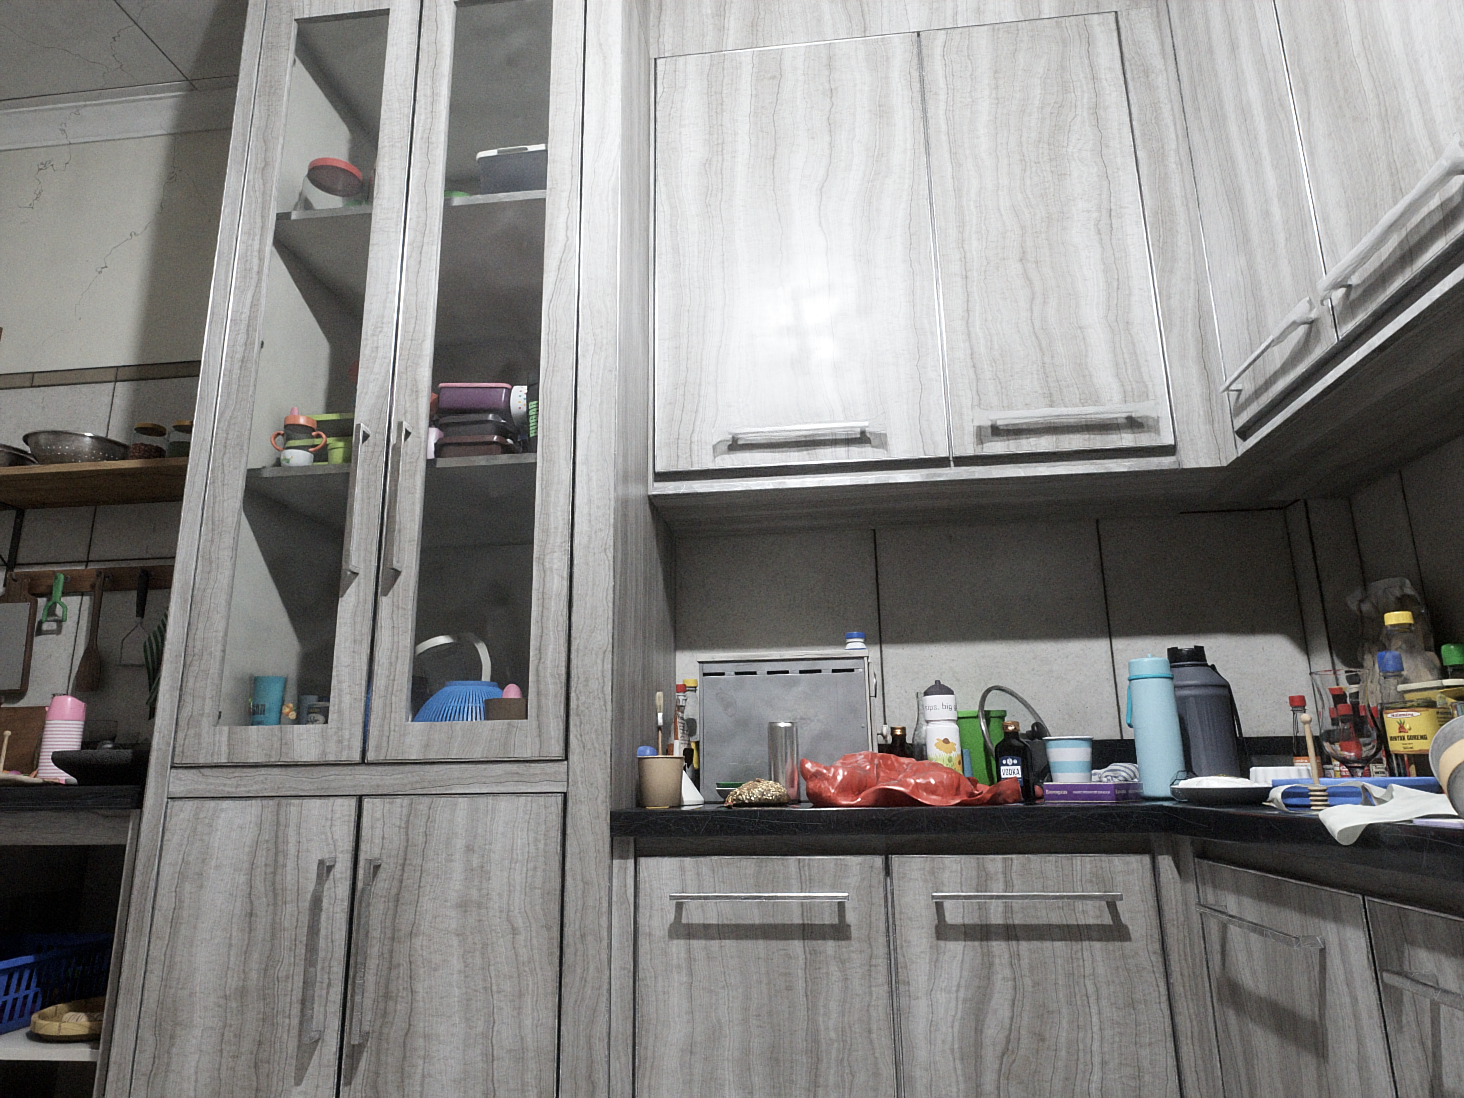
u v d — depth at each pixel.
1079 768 1.641
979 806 1.381
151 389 2.463
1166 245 1.855
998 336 1.850
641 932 1.412
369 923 1.453
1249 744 1.922
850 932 1.378
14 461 2.284
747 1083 1.345
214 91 2.585
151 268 2.556
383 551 1.601
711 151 2.029
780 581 2.142
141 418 2.446
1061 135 1.939
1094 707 1.996
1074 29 1.996
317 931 1.425
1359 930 0.884
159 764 1.556
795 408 1.864
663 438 1.882
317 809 1.505
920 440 1.818
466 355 2.366
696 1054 1.363
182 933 1.483
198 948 1.474
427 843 1.472
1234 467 1.747
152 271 2.553
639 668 1.712
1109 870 1.357
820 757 1.750
